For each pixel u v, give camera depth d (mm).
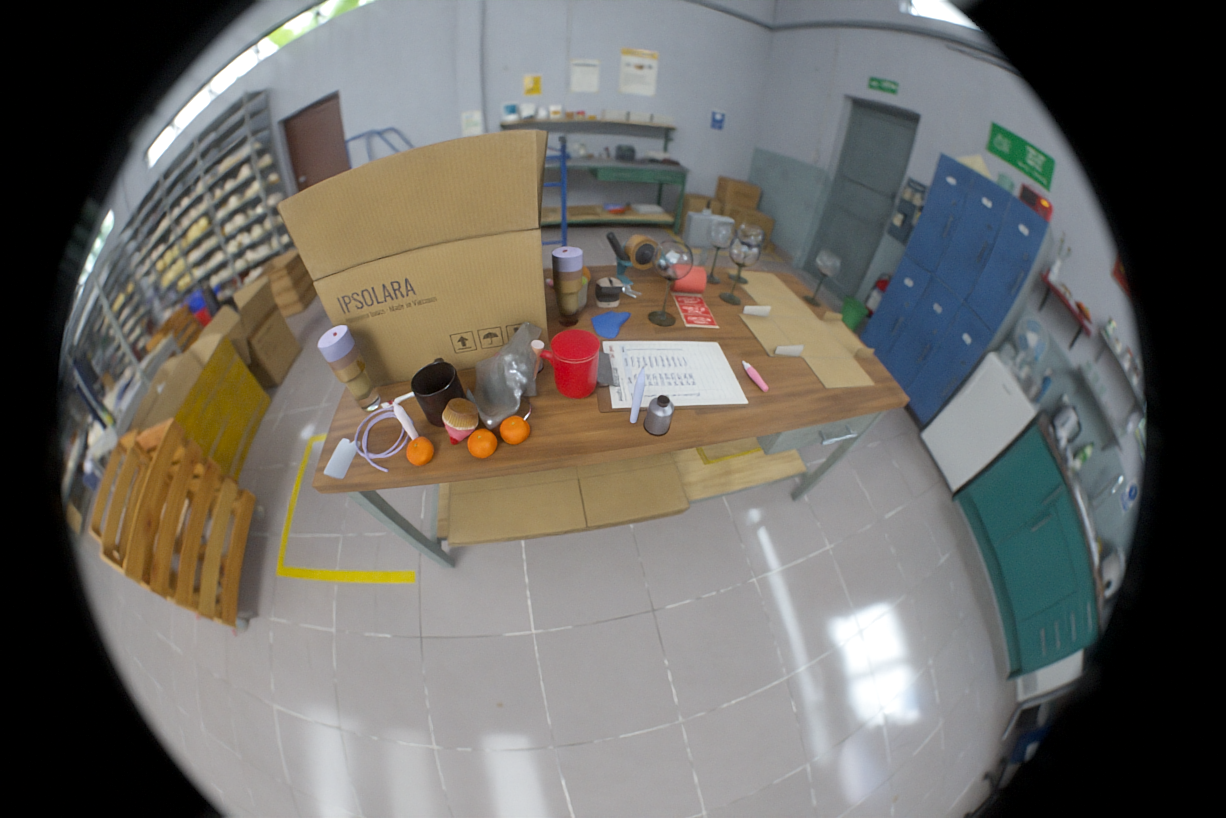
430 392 587
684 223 3284
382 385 642
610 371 675
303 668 667
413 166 327
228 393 1071
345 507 1152
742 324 853
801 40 1308
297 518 1072
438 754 607
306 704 569
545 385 659
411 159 316
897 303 1598
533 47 1771
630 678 857
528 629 949
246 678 504
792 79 1815
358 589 943
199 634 485
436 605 963
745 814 467
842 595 999
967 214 781
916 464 1425
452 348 628
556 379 605
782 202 2918
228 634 592
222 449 1003
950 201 863
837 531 1187
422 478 521
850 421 780
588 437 582
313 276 399
